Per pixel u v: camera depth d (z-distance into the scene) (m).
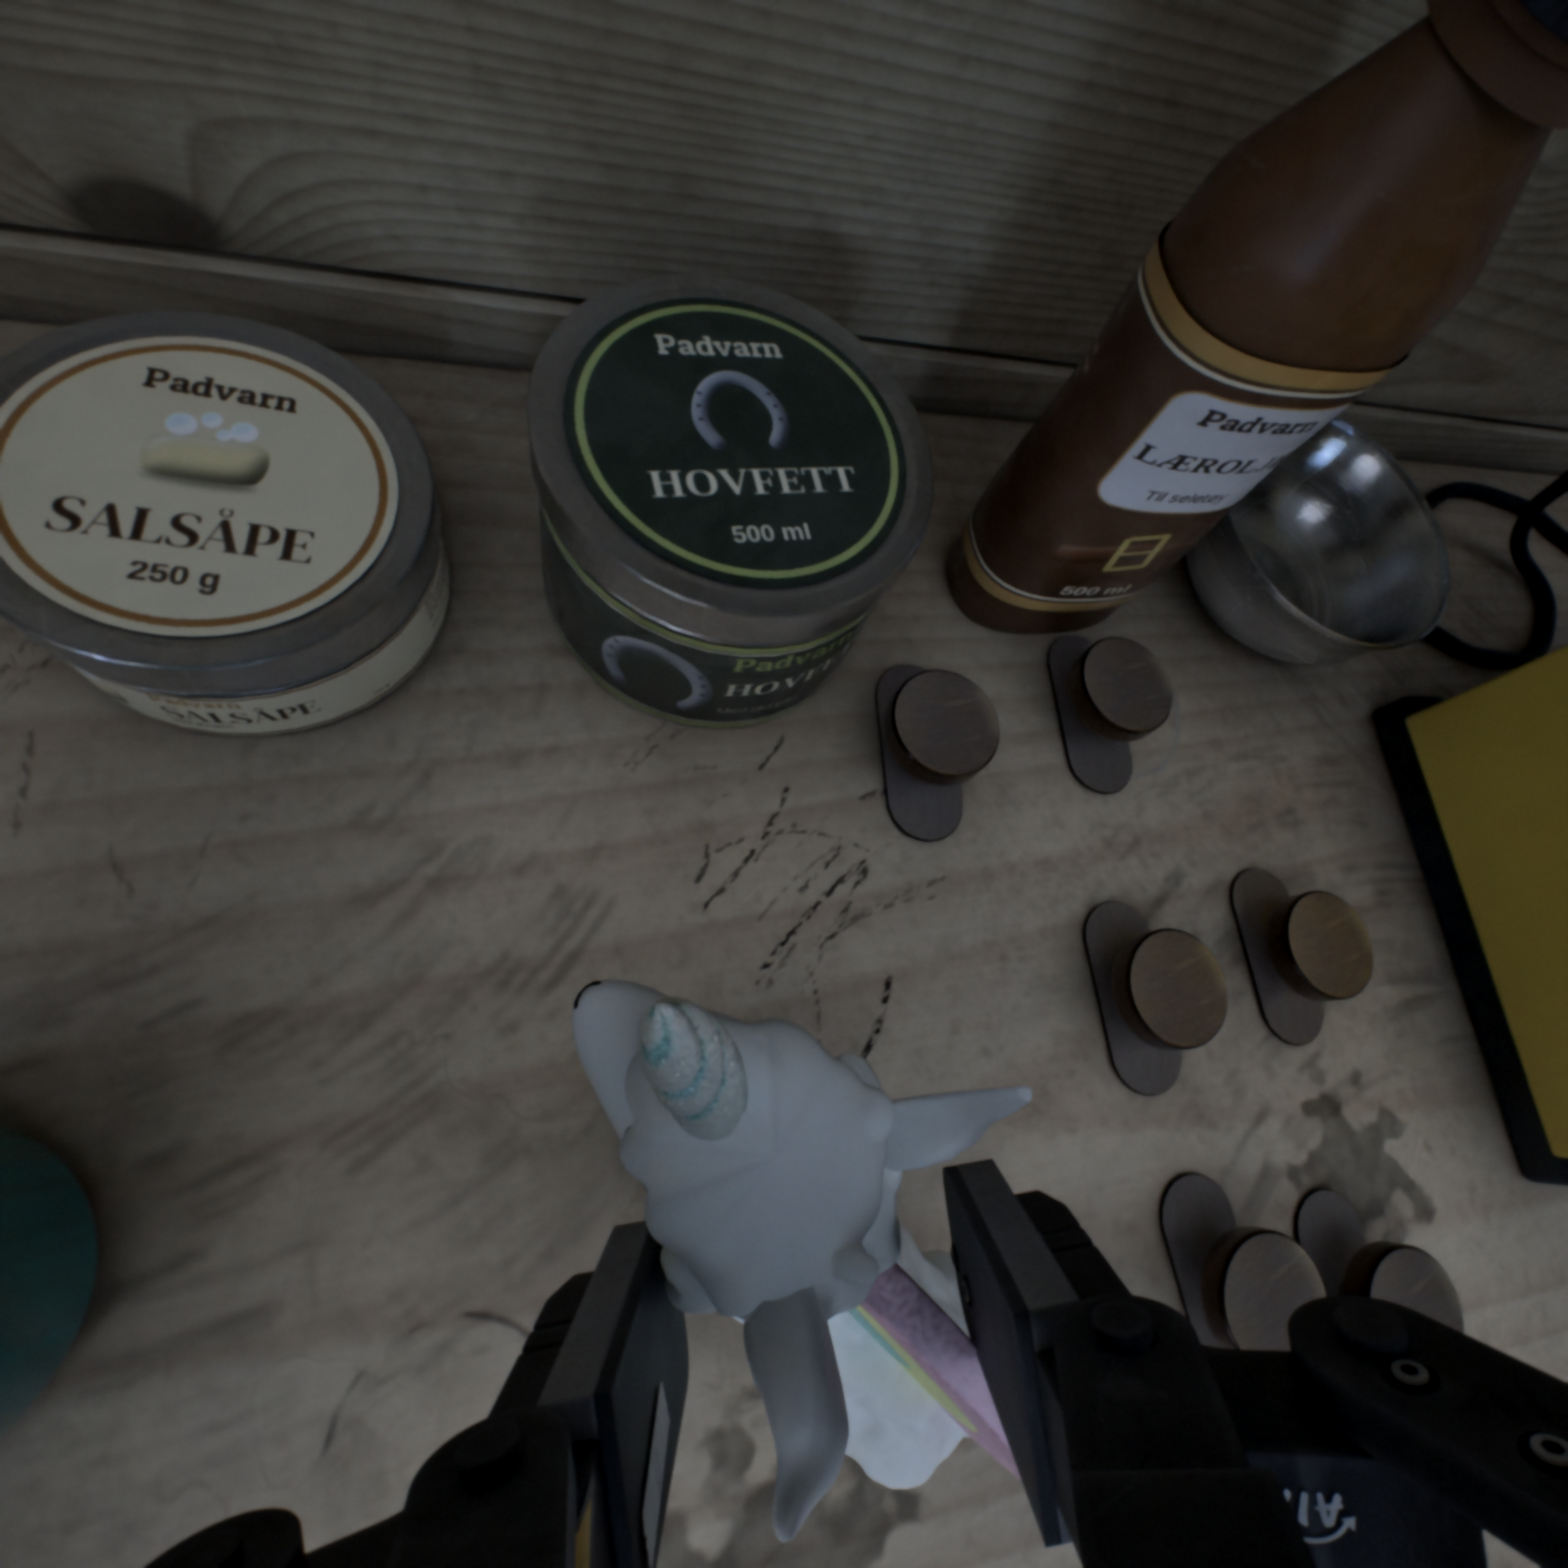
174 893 0.213
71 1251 0.171
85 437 0.198
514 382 0.289
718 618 0.204
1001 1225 0.094
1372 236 0.174
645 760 0.261
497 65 0.208
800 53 0.216
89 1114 0.195
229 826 0.221
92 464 0.196
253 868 0.220
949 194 0.260
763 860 0.263
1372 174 0.166
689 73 0.217
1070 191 0.266
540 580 0.269
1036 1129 0.263
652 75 0.216
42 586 0.185
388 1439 0.193
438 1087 0.217
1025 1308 0.078
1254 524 0.374
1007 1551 0.224
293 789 0.229
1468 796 0.319
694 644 0.220
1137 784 0.317
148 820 0.216
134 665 0.186
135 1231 0.191
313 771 0.232
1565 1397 0.058
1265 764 0.340
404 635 0.229
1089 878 0.298
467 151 0.226
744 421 0.221
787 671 0.241
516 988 0.230
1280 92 0.247
